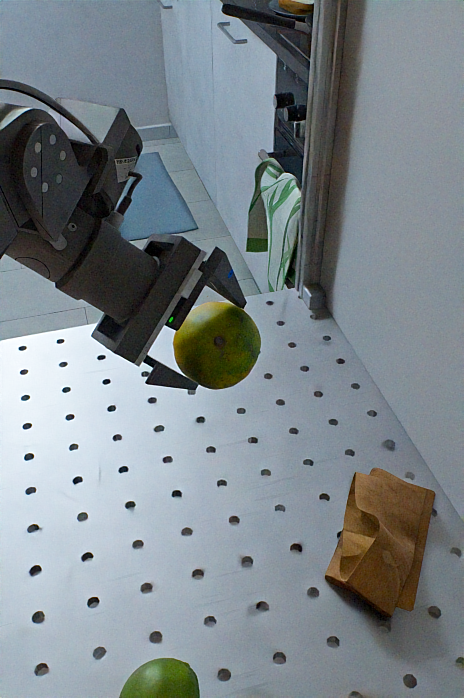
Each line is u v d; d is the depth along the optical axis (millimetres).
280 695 564
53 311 2163
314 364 881
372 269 793
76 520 699
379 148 716
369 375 865
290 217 1402
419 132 630
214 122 2238
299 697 563
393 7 633
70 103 461
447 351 658
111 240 455
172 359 891
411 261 694
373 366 846
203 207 2679
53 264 442
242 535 684
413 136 642
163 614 620
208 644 598
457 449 676
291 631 607
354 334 888
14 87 375
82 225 445
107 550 671
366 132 739
